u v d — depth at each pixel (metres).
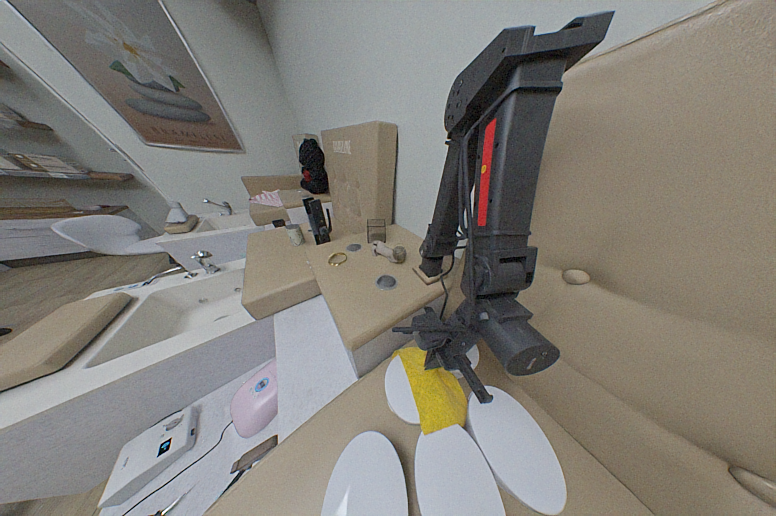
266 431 0.710
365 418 0.363
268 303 0.686
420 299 0.431
